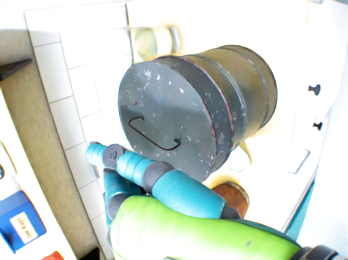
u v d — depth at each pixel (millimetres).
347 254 1493
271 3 428
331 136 1288
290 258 89
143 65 371
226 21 506
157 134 422
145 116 423
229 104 372
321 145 1273
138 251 115
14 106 547
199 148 365
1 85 510
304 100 550
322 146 1348
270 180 605
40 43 542
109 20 664
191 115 347
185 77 328
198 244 102
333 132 1272
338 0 990
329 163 1357
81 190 760
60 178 701
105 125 765
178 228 108
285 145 537
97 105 721
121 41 718
